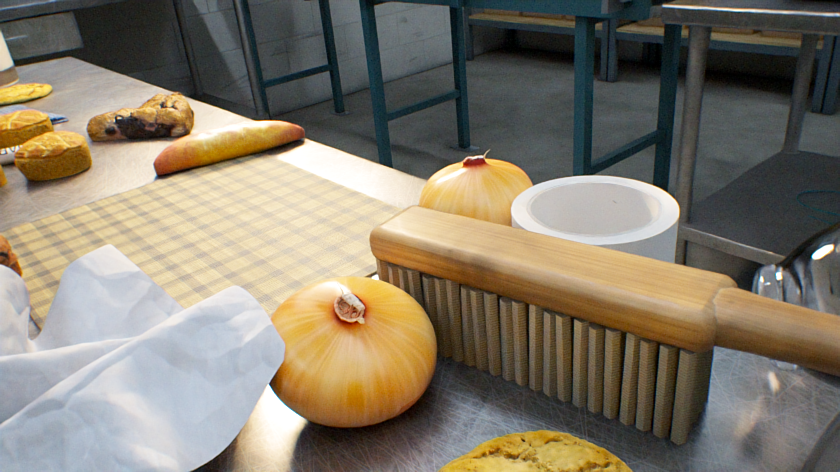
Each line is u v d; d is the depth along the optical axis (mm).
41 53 2399
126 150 772
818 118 3087
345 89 4196
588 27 1874
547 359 335
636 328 293
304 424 342
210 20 3522
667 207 412
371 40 2621
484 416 336
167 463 296
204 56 3556
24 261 535
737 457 299
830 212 1753
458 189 454
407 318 332
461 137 3124
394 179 623
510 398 346
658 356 307
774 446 303
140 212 602
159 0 3330
